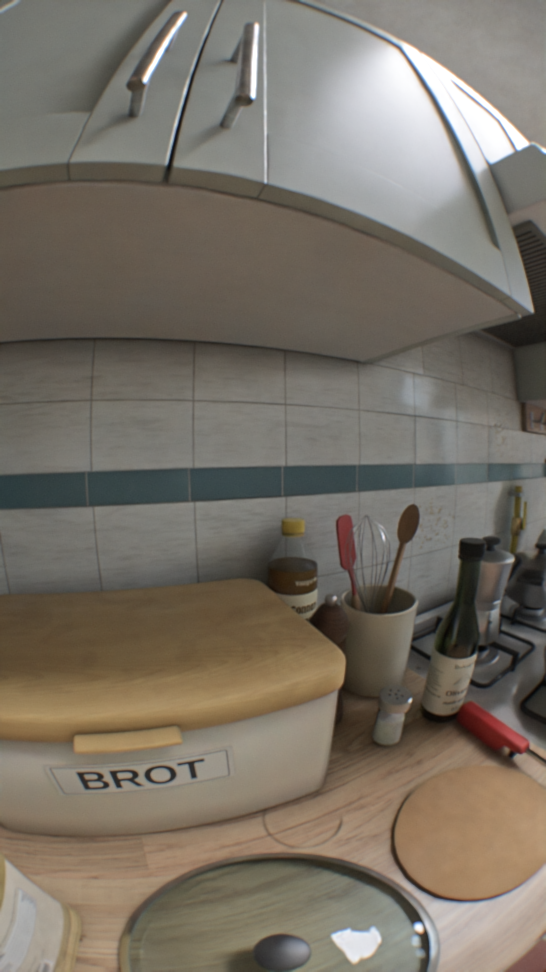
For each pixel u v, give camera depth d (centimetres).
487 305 29.8
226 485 51.7
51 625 30.0
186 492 49.5
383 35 20.3
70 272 23.8
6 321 30.4
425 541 69.9
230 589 44.0
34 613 31.9
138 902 11.1
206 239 22.1
